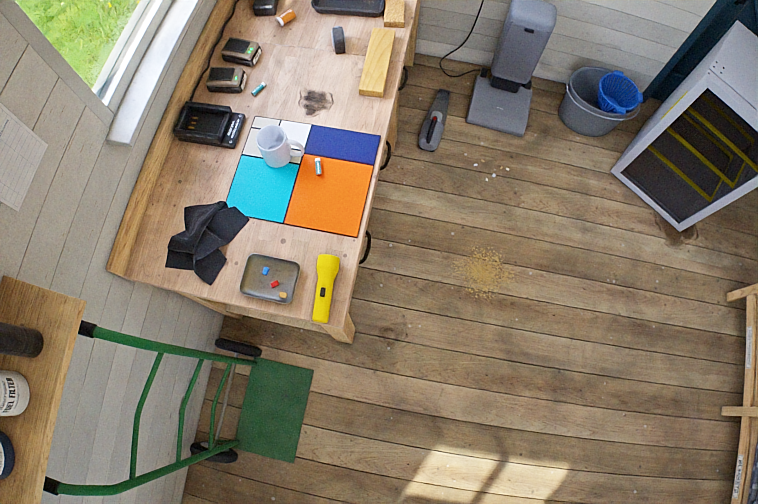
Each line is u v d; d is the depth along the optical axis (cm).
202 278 112.7
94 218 99.7
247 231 117.6
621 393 190.8
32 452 63.8
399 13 135.5
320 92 129.8
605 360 195.3
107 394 115.1
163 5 106.6
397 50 134.5
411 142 226.0
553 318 201.0
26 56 67.7
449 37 225.0
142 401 102.1
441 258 208.9
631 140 228.2
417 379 193.4
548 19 170.2
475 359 195.9
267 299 110.3
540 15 170.5
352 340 194.6
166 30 107.1
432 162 223.0
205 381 189.2
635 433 185.4
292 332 199.0
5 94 65.4
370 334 199.1
